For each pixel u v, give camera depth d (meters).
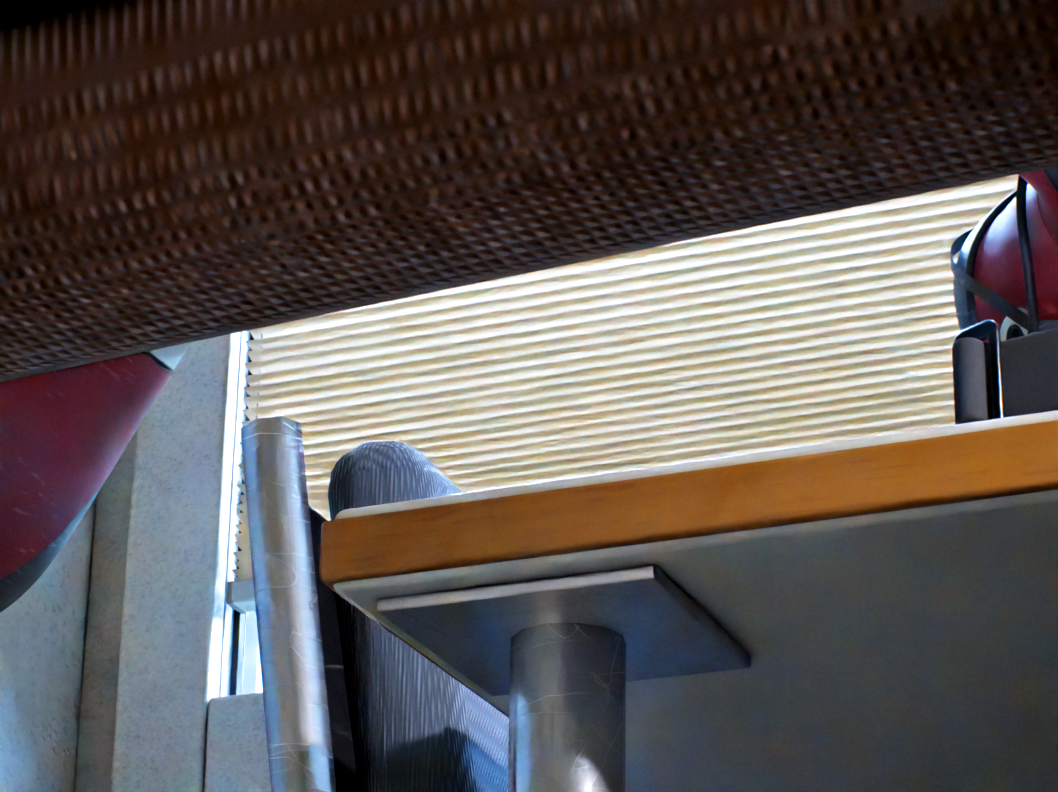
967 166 0.230
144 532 1.975
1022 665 0.810
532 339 1.932
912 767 0.907
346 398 1.968
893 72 0.221
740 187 0.235
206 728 1.899
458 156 0.237
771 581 0.749
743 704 0.848
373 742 0.917
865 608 0.767
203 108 0.245
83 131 0.250
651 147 0.231
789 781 0.923
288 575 0.918
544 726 0.759
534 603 0.756
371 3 0.238
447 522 0.752
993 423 0.705
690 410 1.856
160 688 1.921
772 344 1.853
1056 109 0.222
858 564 0.736
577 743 0.756
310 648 0.908
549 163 0.235
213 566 1.943
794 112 0.226
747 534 0.721
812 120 0.226
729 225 0.241
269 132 0.242
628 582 0.740
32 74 0.253
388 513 0.761
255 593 0.921
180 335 0.263
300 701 0.897
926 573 0.741
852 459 0.713
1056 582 0.746
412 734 0.912
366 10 0.238
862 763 0.903
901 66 0.221
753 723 0.865
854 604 0.764
